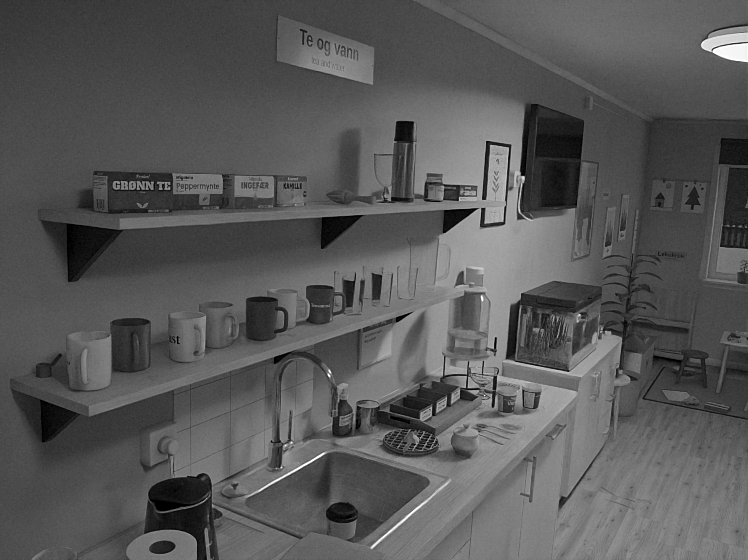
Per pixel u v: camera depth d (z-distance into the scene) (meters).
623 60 3.554
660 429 4.902
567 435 3.575
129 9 1.404
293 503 1.924
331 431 2.223
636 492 3.883
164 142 1.530
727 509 3.713
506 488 2.191
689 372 5.992
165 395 1.627
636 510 3.667
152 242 1.537
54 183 1.309
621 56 3.443
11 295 1.261
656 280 6.915
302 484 1.957
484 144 3.124
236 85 1.704
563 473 3.609
